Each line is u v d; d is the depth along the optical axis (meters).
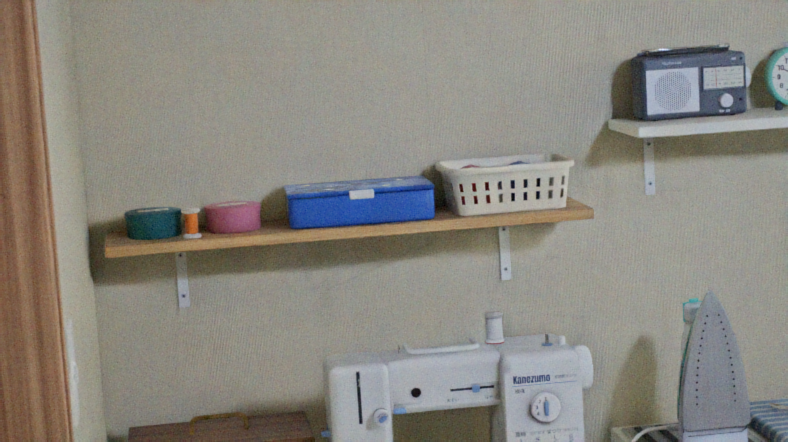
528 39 3.007
